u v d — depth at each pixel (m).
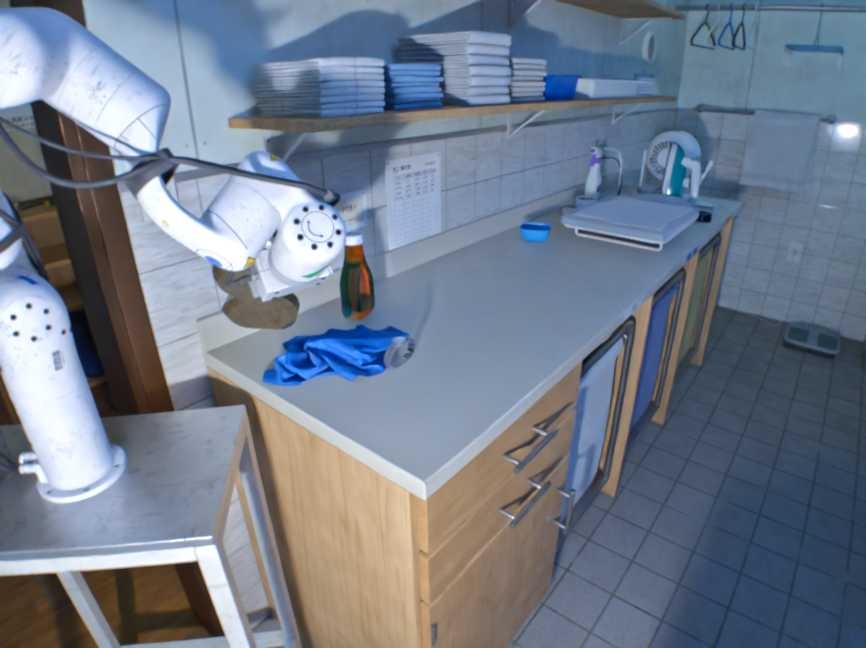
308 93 0.861
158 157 0.496
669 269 1.454
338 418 0.831
